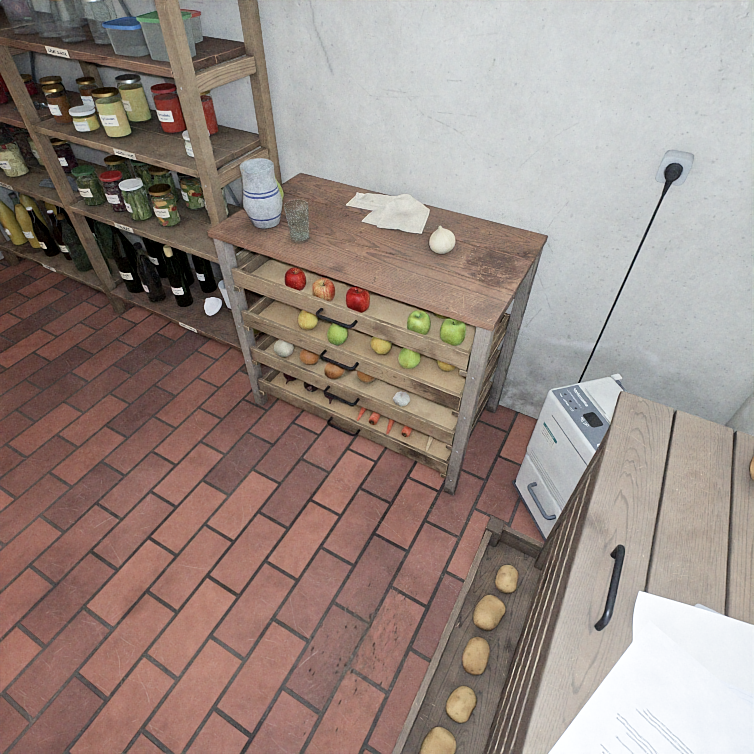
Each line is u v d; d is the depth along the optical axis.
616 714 0.564
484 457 1.850
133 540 1.613
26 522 1.657
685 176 1.171
